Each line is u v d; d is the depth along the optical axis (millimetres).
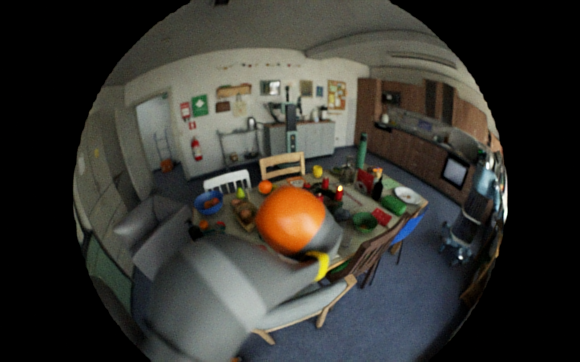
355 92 3747
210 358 74
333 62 3062
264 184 1154
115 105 1282
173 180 3230
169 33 734
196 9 489
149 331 62
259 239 891
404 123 3282
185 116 2463
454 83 1438
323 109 3413
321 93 3424
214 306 109
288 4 816
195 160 2915
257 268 158
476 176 851
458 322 452
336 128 4121
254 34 1649
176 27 683
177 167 3910
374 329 891
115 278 747
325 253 244
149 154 3527
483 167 715
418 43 795
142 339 54
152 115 3052
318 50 2366
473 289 575
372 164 3556
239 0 600
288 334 955
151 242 862
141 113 2821
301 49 2625
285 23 1340
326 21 1216
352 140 4557
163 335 65
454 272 1063
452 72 1127
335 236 270
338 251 801
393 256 1496
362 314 1036
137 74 1374
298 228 253
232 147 3274
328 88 3401
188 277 116
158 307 86
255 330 520
